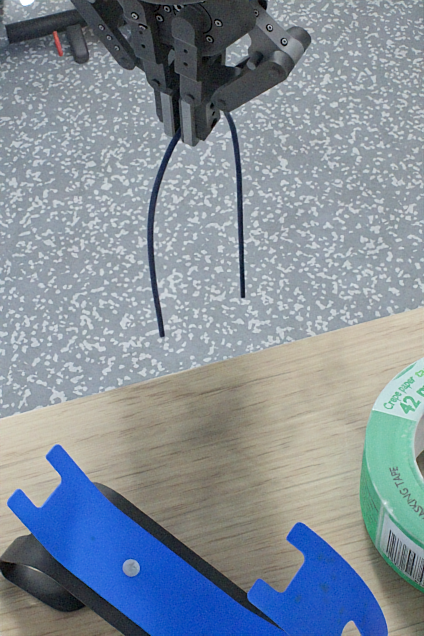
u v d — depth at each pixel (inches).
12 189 77.48
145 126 80.81
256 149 78.83
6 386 67.24
